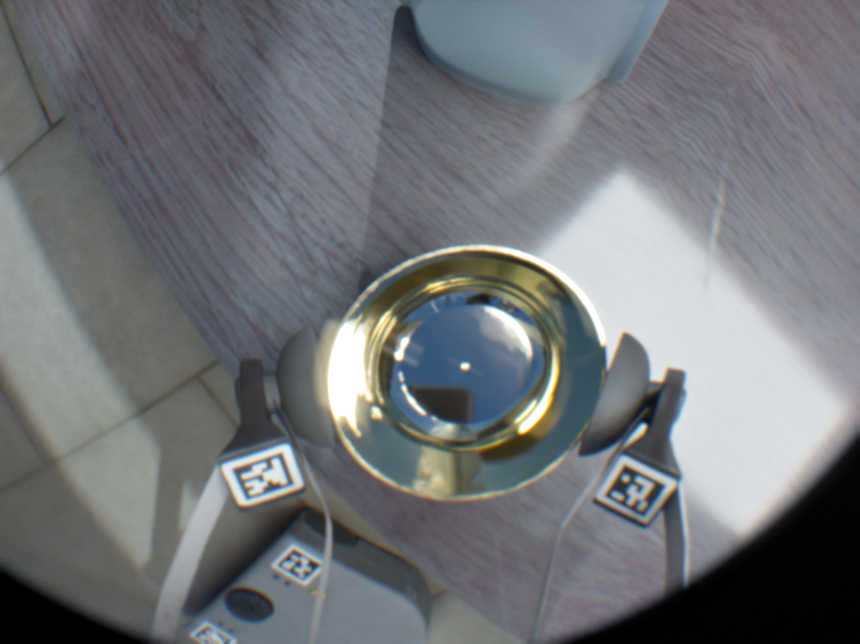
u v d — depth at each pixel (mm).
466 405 171
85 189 1041
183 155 235
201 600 618
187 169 232
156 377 856
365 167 221
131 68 259
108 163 239
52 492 743
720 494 131
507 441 154
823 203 176
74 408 834
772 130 196
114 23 272
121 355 880
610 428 113
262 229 216
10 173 1082
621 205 197
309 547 565
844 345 144
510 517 148
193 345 878
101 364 874
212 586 637
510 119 221
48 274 968
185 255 215
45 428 815
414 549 147
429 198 212
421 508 156
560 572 131
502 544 143
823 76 200
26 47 1226
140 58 260
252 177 226
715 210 188
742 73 210
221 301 205
